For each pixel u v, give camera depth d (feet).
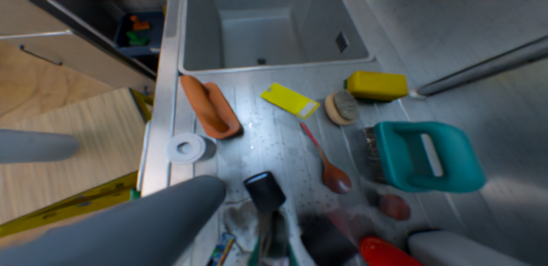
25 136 0.849
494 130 0.597
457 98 0.694
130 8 2.343
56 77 4.299
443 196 0.676
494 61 0.553
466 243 0.524
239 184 0.696
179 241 0.289
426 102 0.825
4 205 0.937
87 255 0.174
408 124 0.583
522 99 0.525
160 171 0.718
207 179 0.598
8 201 0.945
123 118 1.137
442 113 0.759
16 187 0.974
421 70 0.826
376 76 0.744
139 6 2.324
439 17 0.718
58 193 0.958
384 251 0.512
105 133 1.097
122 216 0.251
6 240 2.928
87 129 1.109
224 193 0.623
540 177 0.511
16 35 1.886
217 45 1.969
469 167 0.410
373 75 0.746
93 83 4.209
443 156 0.458
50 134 0.988
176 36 1.032
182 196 0.390
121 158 1.031
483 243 0.604
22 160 0.844
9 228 1.620
